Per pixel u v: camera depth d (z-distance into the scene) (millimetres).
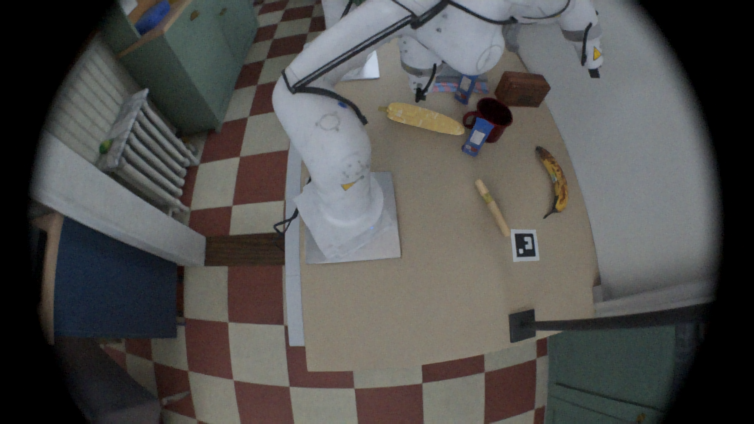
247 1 1451
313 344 482
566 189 539
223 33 1249
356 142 282
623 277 426
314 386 1119
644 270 358
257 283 1258
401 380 1133
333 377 1135
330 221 462
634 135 353
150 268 945
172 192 1216
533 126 633
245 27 1544
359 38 291
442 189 572
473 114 556
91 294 552
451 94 654
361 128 293
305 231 536
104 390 548
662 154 285
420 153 597
